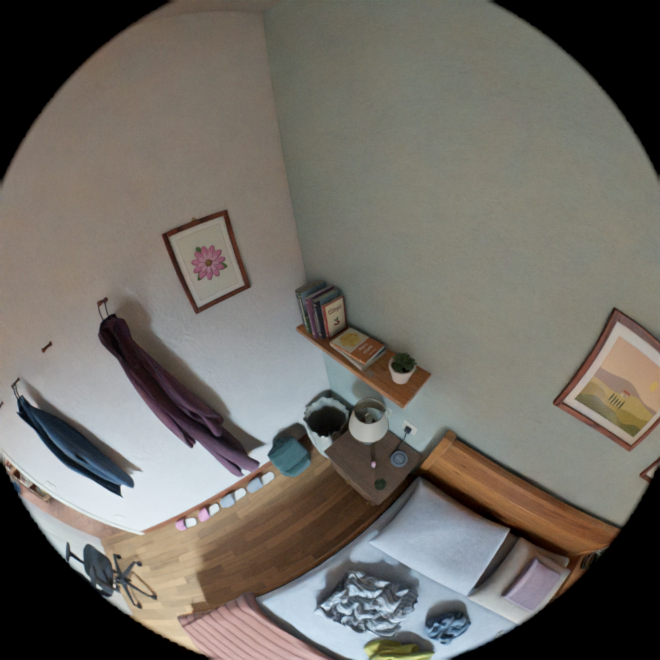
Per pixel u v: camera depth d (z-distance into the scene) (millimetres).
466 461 622
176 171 471
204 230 630
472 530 495
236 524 1017
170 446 806
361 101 350
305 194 722
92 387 463
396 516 697
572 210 167
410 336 672
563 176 150
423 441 898
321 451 1384
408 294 598
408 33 130
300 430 1551
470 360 515
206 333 792
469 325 476
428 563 431
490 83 134
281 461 1216
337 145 494
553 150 136
